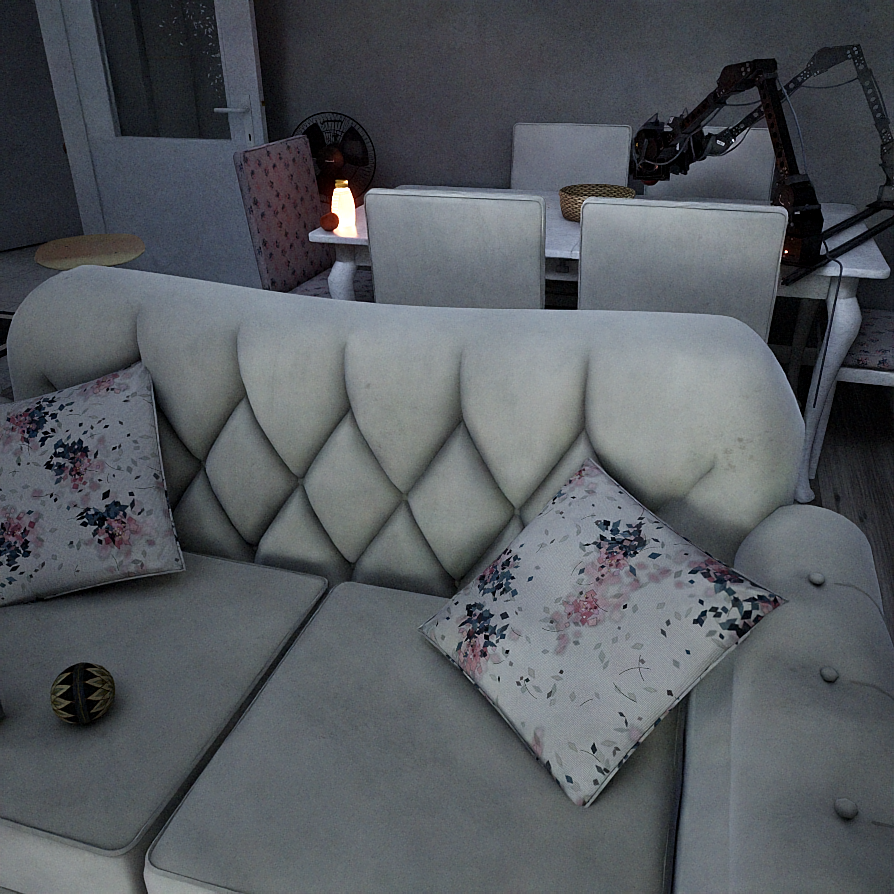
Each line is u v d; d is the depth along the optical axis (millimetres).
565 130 3404
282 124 3870
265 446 1638
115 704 1296
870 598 1204
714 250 2017
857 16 3043
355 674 1352
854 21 3053
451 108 3613
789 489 1404
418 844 1073
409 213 2194
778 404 1329
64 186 5732
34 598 1521
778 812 877
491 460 1485
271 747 1220
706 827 997
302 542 1659
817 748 931
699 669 1152
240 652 1406
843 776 910
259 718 1273
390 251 2270
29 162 5518
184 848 1078
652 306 2142
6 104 5315
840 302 2325
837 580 1218
